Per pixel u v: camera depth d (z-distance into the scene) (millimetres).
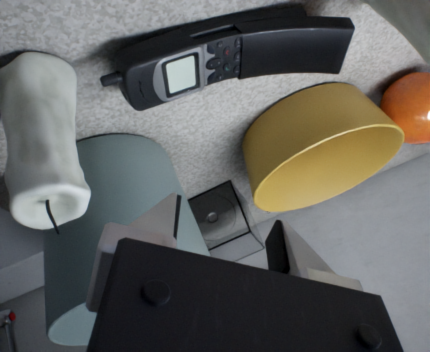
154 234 121
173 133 408
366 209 644
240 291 98
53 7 262
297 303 100
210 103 388
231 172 508
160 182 363
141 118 375
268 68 333
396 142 431
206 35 300
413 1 278
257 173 408
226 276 100
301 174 501
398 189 645
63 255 318
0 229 652
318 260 142
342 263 618
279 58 325
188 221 358
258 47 312
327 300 104
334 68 334
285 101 410
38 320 705
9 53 279
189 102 377
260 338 89
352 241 628
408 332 557
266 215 657
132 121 374
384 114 403
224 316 90
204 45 297
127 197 335
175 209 143
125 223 320
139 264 95
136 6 280
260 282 102
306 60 329
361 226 635
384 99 443
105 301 85
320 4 330
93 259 304
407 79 427
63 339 357
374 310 106
